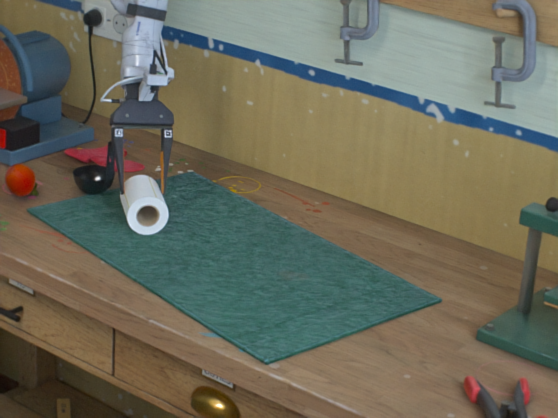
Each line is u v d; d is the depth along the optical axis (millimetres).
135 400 3219
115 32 2925
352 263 2373
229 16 2729
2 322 2445
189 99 2855
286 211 2584
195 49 2808
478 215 2483
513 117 2383
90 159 2762
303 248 2419
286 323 2148
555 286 2350
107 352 2281
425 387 1997
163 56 2537
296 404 1988
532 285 2181
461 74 2427
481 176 2457
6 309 2427
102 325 2270
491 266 2411
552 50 2300
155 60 2376
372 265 2370
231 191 2645
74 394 3264
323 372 2020
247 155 2795
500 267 2410
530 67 2292
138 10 2467
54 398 3239
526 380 1986
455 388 1999
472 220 2494
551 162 2359
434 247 2472
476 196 2475
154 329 2137
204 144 2862
